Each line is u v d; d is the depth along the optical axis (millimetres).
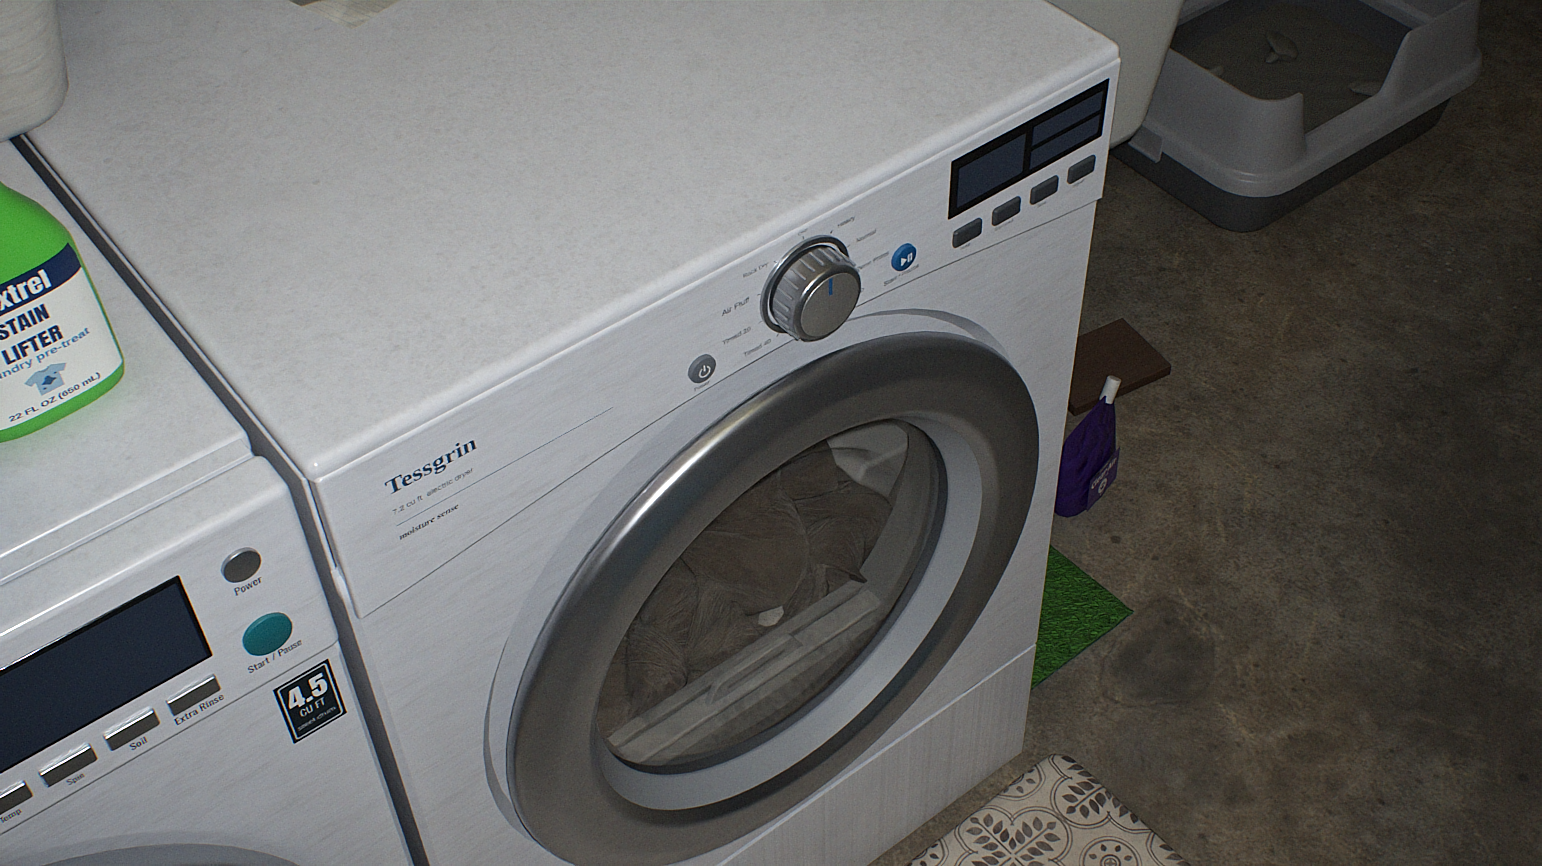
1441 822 1966
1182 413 2414
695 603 1661
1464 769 2013
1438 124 2850
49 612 968
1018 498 1549
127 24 1365
